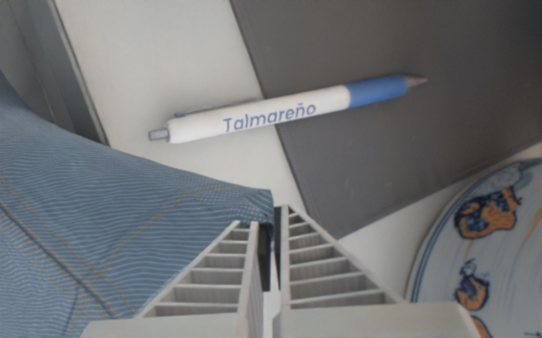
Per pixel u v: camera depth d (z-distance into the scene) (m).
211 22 0.342
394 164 0.365
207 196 0.204
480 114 0.381
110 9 0.328
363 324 0.110
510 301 0.310
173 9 0.337
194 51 0.339
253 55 0.344
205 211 0.199
